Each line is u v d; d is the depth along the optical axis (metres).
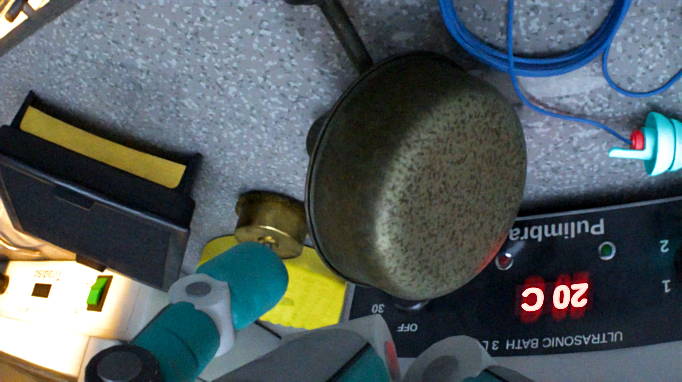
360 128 0.209
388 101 0.208
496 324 0.292
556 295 0.282
